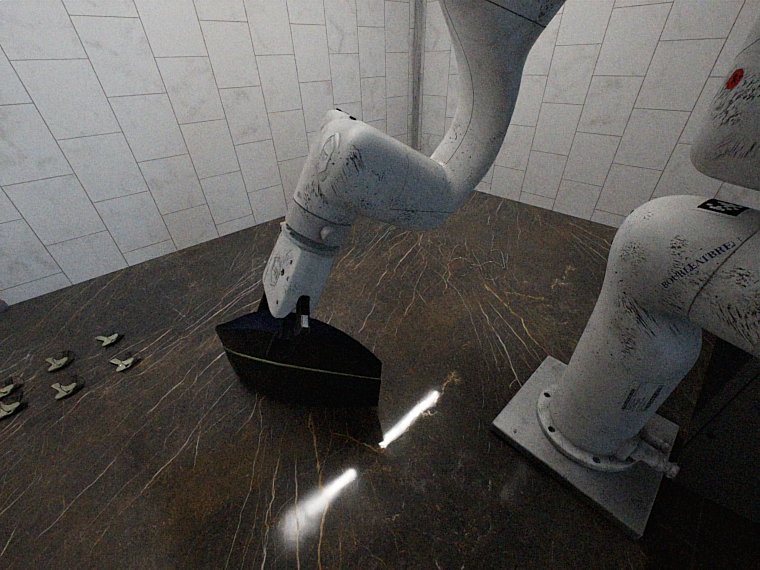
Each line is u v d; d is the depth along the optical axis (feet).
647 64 2.516
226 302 2.322
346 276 2.558
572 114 3.014
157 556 1.131
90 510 1.255
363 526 1.188
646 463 1.222
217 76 2.648
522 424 1.438
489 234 3.089
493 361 1.809
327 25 3.072
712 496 3.706
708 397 3.269
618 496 1.196
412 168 0.914
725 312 0.757
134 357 1.908
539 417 1.431
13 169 2.106
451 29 0.778
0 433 1.531
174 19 2.333
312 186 1.103
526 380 1.698
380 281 2.488
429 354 1.865
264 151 3.158
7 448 1.470
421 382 1.706
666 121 2.571
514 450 1.400
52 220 2.332
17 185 2.147
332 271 2.624
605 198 3.101
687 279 0.807
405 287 2.414
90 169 2.358
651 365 0.987
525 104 3.272
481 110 0.882
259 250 2.950
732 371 3.040
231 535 1.176
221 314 2.213
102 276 2.656
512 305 2.208
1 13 1.835
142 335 2.062
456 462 1.366
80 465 1.398
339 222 1.174
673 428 1.404
